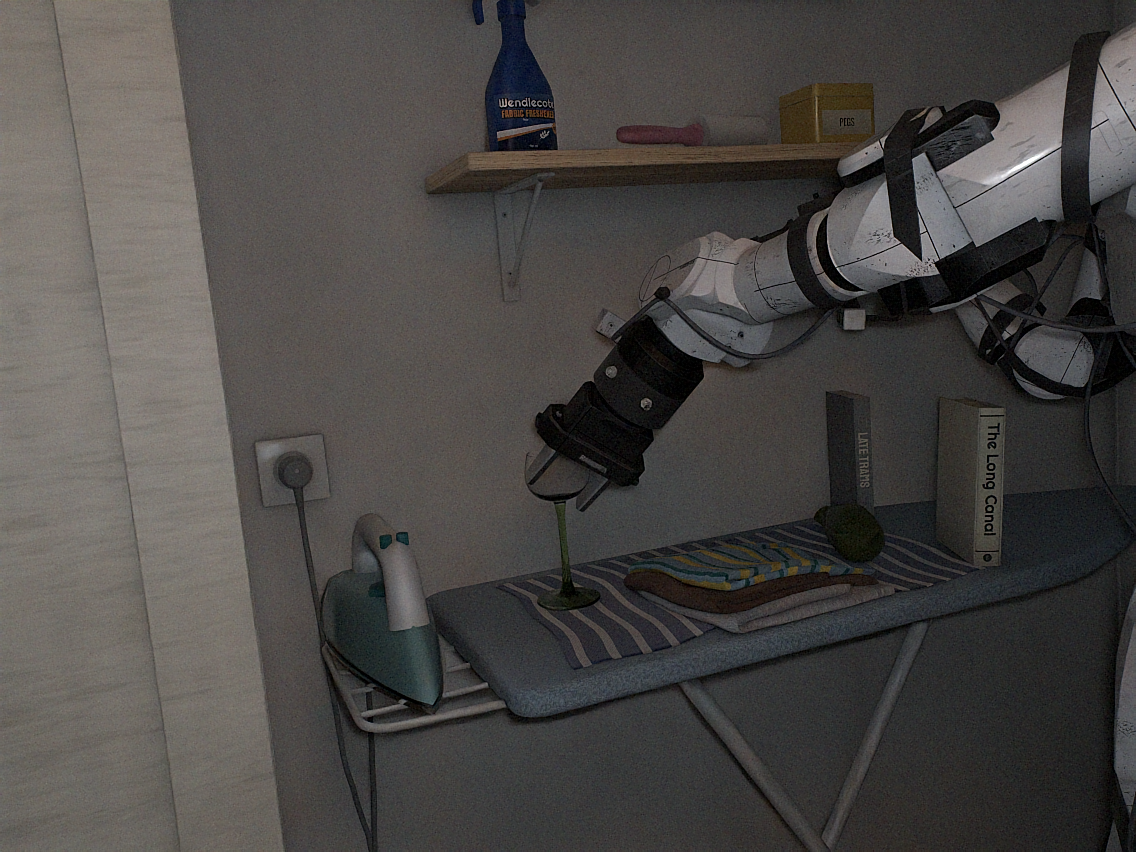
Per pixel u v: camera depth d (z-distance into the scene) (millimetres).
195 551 589
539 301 1279
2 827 571
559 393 1302
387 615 930
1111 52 588
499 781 1320
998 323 1055
